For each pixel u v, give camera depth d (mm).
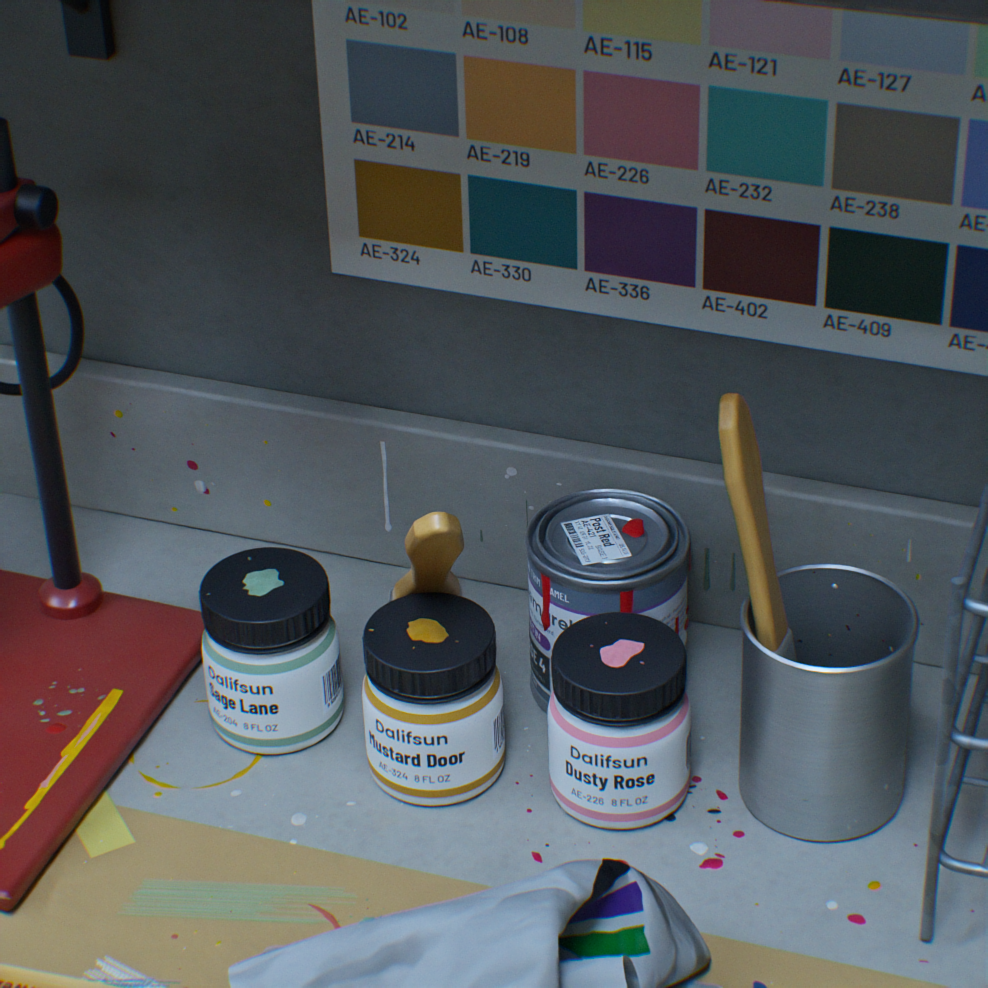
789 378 1292
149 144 1350
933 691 1324
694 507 1335
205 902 1208
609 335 1316
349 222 1331
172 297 1405
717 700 1324
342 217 1331
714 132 1225
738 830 1239
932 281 1229
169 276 1397
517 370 1350
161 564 1445
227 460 1432
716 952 1168
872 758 1202
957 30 1151
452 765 1242
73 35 1313
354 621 1393
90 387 1437
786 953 1166
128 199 1376
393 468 1393
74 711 1310
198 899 1210
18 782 1264
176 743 1310
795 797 1215
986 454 1277
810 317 1265
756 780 1230
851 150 1205
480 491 1380
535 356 1340
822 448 1310
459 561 1414
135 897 1213
